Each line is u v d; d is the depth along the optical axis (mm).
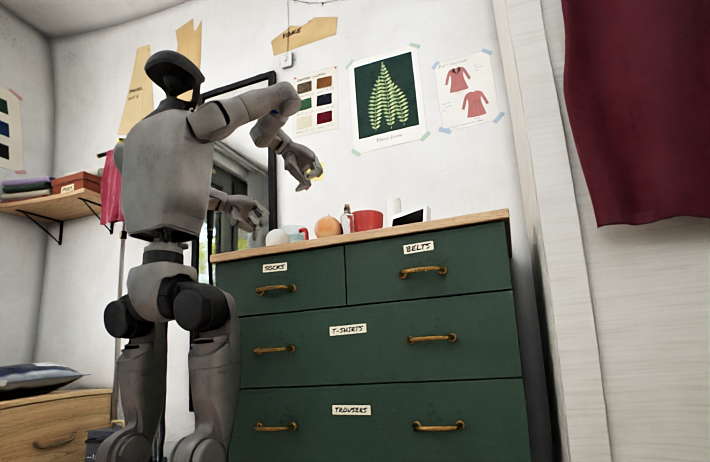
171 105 988
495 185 1468
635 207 724
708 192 684
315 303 1098
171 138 910
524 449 884
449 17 1633
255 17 1969
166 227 932
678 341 728
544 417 1301
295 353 1093
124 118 2152
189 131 934
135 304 888
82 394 1705
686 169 695
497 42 1551
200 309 837
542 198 837
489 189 1473
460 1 1629
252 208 1242
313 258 1121
